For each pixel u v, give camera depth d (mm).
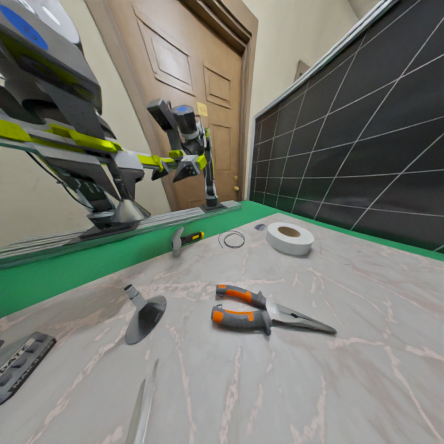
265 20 928
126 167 197
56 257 419
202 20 805
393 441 148
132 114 702
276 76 1108
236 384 158
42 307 273
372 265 318
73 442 154
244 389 156
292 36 1072
